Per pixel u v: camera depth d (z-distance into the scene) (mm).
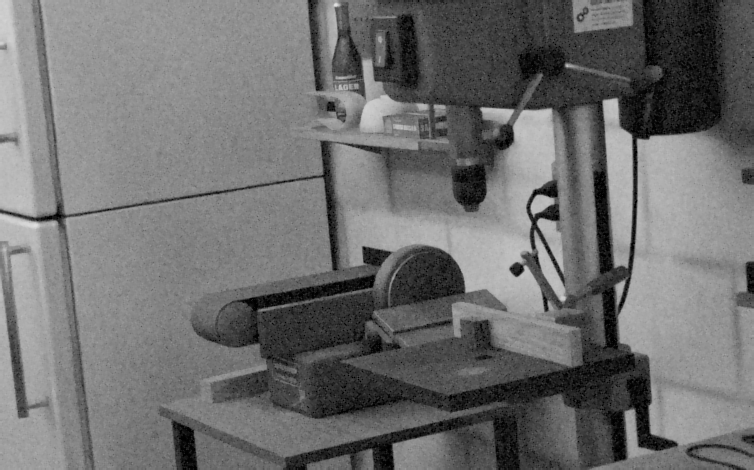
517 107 2608
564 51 2715
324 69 4001
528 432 3539
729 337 2999
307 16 3953
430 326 3361
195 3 3833
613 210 3210
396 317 3363
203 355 3910
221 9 3860
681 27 2808
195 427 3419
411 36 2629
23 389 3770
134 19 3774
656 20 2808
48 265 3735
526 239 3448
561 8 2706
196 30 3839
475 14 2639
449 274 3454
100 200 3774
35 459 3925
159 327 3859
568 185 2808
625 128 2880
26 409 3777
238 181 3913
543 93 2704
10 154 3771
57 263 3744
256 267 3949
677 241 3075
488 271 3573
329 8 3943
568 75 2722
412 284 3419
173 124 3833
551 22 2700
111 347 3813
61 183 3738
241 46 3889
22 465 4004
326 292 3414
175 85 3828
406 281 3412
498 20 2658
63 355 3767
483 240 3572
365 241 3962
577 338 2671
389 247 3880
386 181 3849
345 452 3172
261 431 3293
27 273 3792
